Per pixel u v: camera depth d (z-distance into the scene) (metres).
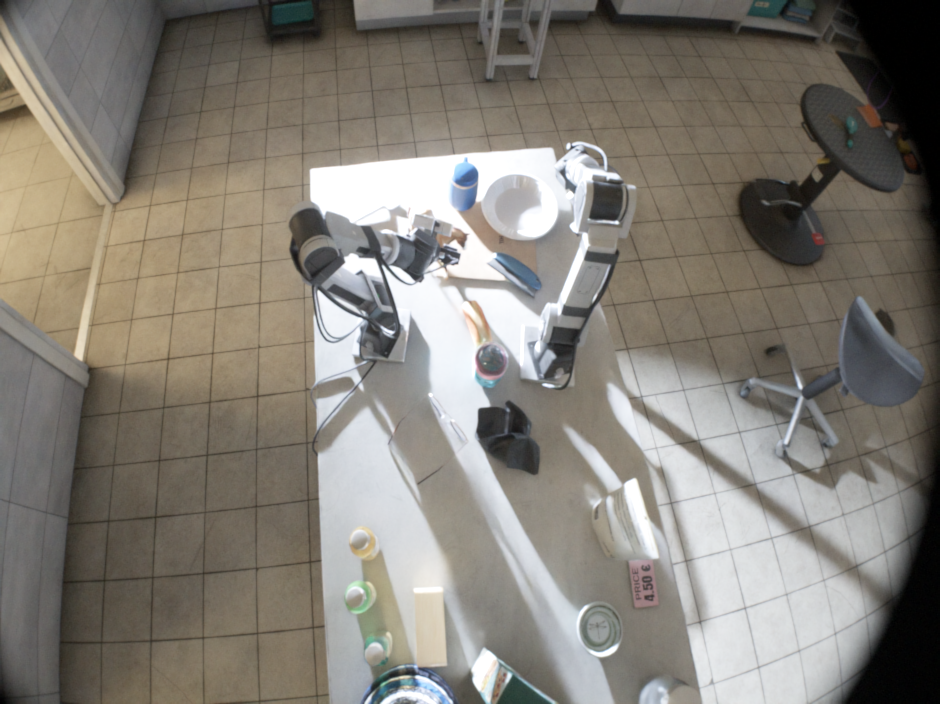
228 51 2.795
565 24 2.949
